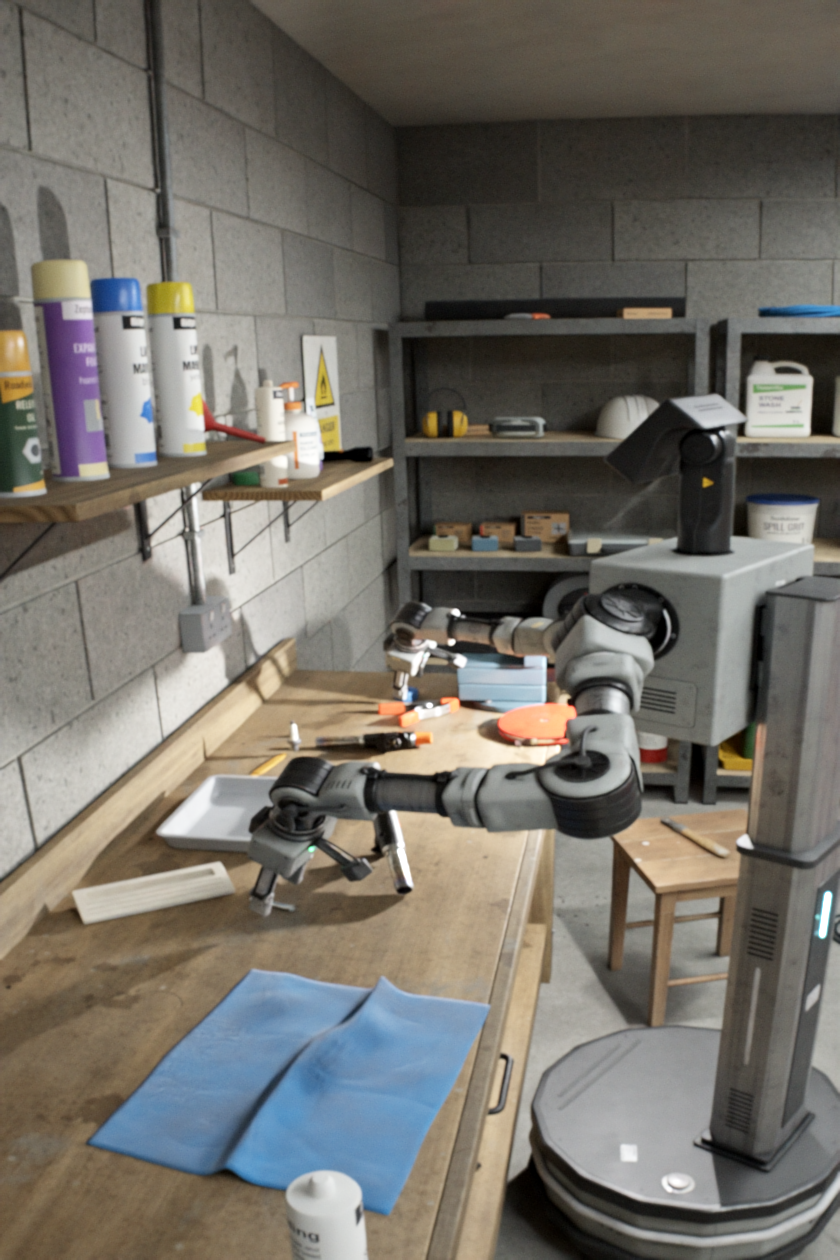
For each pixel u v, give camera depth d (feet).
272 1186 3.180
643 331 10.591
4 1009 4.118
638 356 12.111
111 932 4.701
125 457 4.834
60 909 4.903
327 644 9.813
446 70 9.220
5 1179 3.199
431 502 12.987
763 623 4.904
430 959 4.458
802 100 10.330
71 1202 3.108
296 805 4.097
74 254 5.067
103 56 5.162
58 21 4.703
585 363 12.225
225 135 6.841
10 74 4.379
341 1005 4.139
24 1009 4.120
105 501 3.897
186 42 6.127
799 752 4.891
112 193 5.391
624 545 11.395
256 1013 4.074
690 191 11.416
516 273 12.000
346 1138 3.397
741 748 12.605
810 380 10.977
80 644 5.345
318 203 8.984
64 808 5.225
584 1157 5.762
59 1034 3.962
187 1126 3.456
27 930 4.687
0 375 3.789
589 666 4.320
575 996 8.620
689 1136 5.894
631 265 11.780
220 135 6.757
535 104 10.646
